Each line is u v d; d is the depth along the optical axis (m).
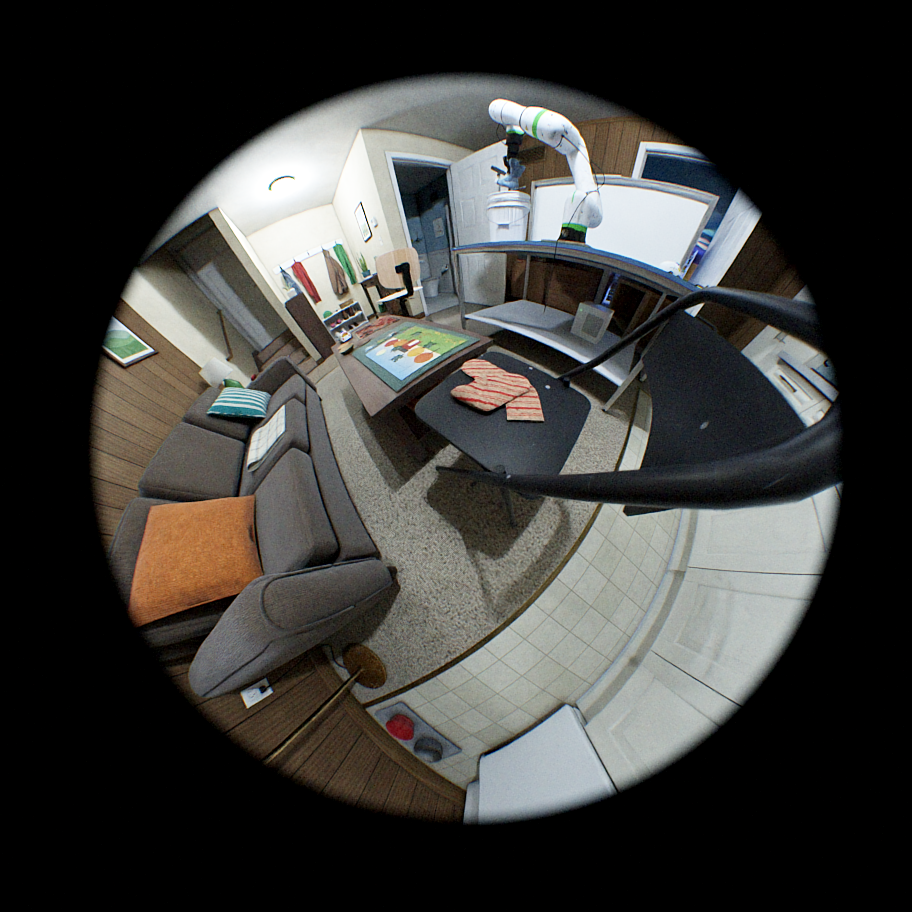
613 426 0.806
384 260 0.670
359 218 0.686
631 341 0.188
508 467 0.293
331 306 1.806
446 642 0.405
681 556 0.336
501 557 0.578
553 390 0.375
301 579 0.180
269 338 1.369
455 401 0.381
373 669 0.301
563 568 0.515
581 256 0.346
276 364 0.697
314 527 0.324
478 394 0.353
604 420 0.832
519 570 0.542
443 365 0.484
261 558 0.235
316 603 0.165
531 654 0.342
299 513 0.316
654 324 0.134
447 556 0.598
